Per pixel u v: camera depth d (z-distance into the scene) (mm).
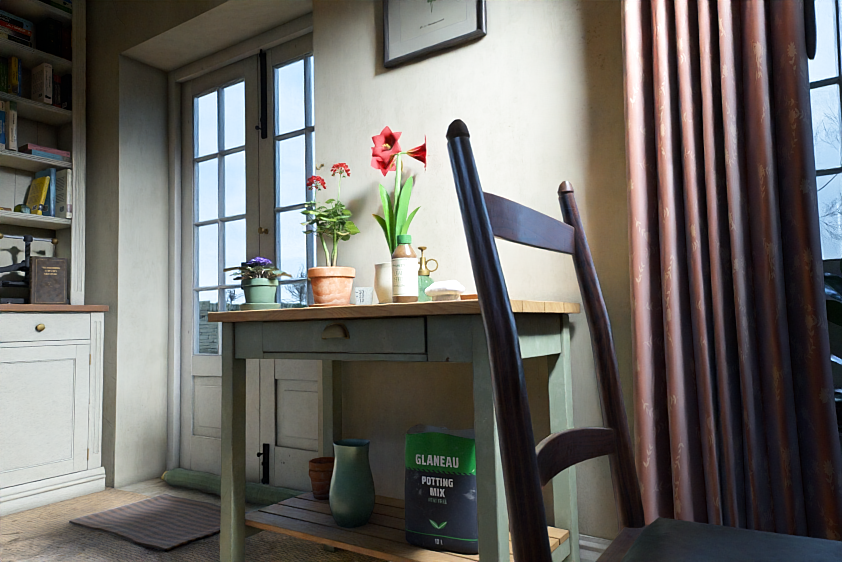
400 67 1974
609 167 1570
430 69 1905
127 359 2890
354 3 2100
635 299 1371
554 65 1669
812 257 1203
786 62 1237
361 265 2031
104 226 2963
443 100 1872
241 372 1658
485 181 1775
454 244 1826
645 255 1398
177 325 3057
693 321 1378
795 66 1221
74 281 2913
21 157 2770
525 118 1712
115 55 2968
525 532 564
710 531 746
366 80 2054
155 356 3010
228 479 1620
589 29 1618
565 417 1516
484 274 602
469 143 635
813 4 1252
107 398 2879
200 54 2966
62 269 2760
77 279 2923
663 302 1375
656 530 760
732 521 1260
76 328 2731
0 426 2475
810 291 1200
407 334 1314
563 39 1658
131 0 2904
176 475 2763
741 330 1261
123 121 2945
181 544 2031
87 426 2749
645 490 1353
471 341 1228
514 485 571
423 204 1898
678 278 1369
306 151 2632
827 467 1184
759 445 1297
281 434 2653
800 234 1217
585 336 1586
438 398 1835
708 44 1323
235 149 2908
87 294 3025
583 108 1617
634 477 855
